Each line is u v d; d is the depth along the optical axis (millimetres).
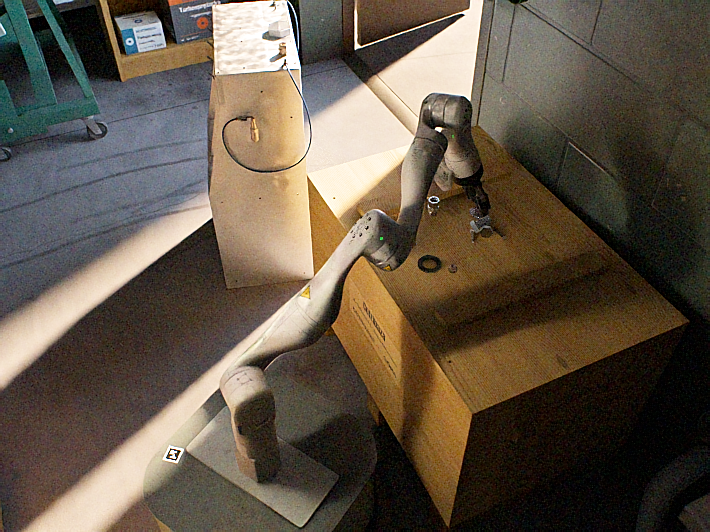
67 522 1825
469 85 3400
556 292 1566
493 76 1998
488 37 1955
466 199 1807
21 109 2914
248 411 1366
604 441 1777
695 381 1616
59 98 3354
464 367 1419
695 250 1491
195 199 2787
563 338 1471
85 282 2459
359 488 1566
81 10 4056
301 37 3449
